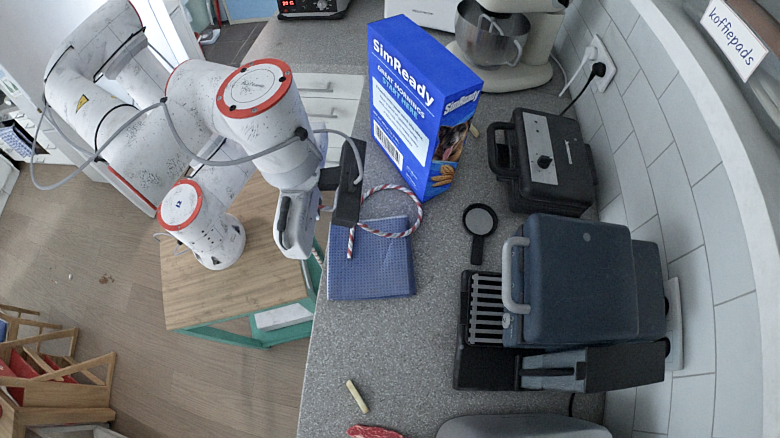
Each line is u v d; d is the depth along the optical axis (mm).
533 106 836
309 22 989
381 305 611
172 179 308
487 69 837
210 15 2475
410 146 606
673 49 139
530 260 359
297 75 982
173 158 296
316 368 557
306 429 506
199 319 689
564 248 354
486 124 799
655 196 487
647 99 503
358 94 1043
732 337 248
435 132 495
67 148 1316
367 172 731
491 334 553
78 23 765
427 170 593
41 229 1589
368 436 498
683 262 391
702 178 357
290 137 320
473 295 566
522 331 353
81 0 725
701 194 358
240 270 746
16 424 479
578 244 356
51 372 807
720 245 307
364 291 605
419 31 485
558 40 939
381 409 528
